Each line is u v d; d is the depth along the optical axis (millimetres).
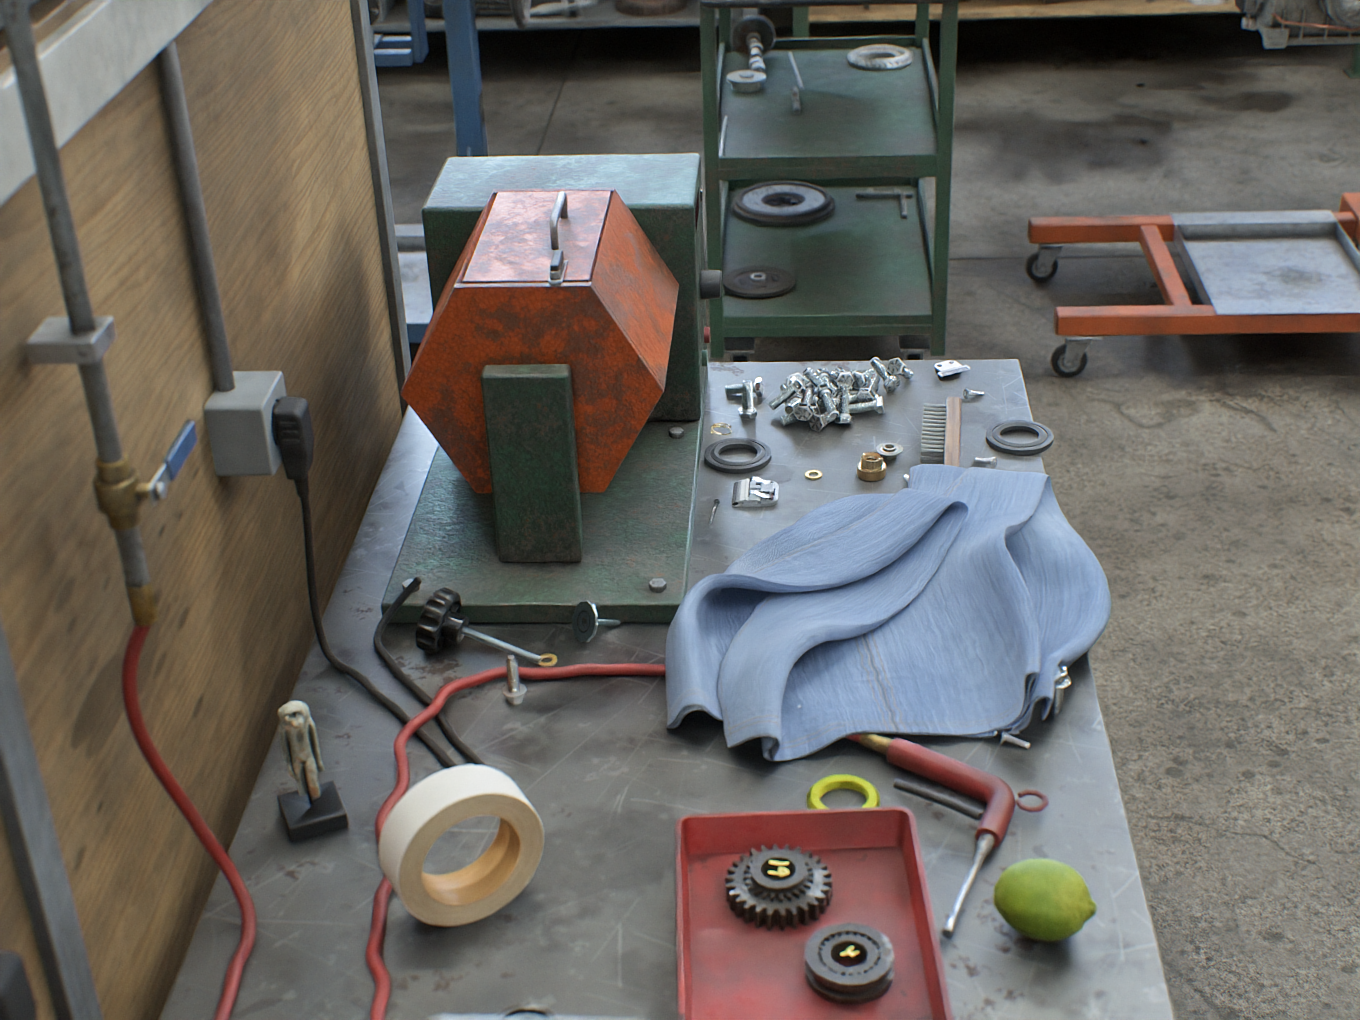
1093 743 1538
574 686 1635
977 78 6097
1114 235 4543
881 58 4440
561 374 1676
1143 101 5827
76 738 1255
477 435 1749
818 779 1510
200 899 1510
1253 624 3289
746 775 1518
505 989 1318
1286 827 2815
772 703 1516
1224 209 5011
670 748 1553
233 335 1602
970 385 2121
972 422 2042
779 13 6695
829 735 1535
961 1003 1290
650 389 1716
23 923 1170
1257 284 4264
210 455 1539
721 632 1693
